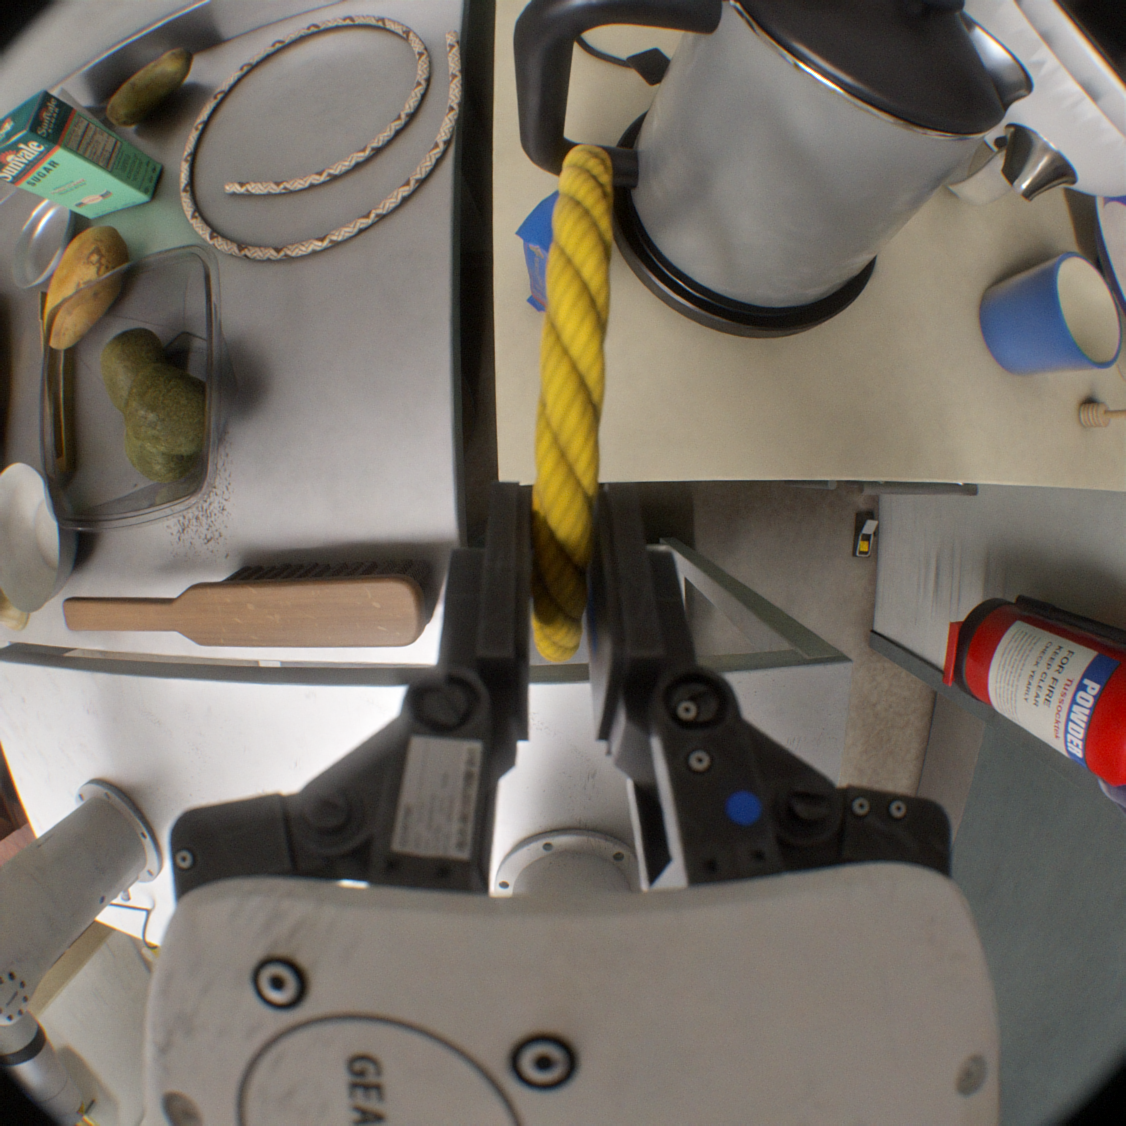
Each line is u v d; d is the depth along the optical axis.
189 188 0.334
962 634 0.676
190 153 0.328
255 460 0.373
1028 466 0.340
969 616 0.679
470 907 0.052
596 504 0.103
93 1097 0.821
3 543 0.355
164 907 0.453
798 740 0.402
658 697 0.076
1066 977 0.546
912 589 1.074
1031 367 0.295
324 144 0.336
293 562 0.383
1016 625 0.585
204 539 0.382
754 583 1.246
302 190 0.343
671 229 0.268
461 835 0.062
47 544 0.384
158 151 0.333
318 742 0.411
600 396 0.093
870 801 0.072
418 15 0.315
